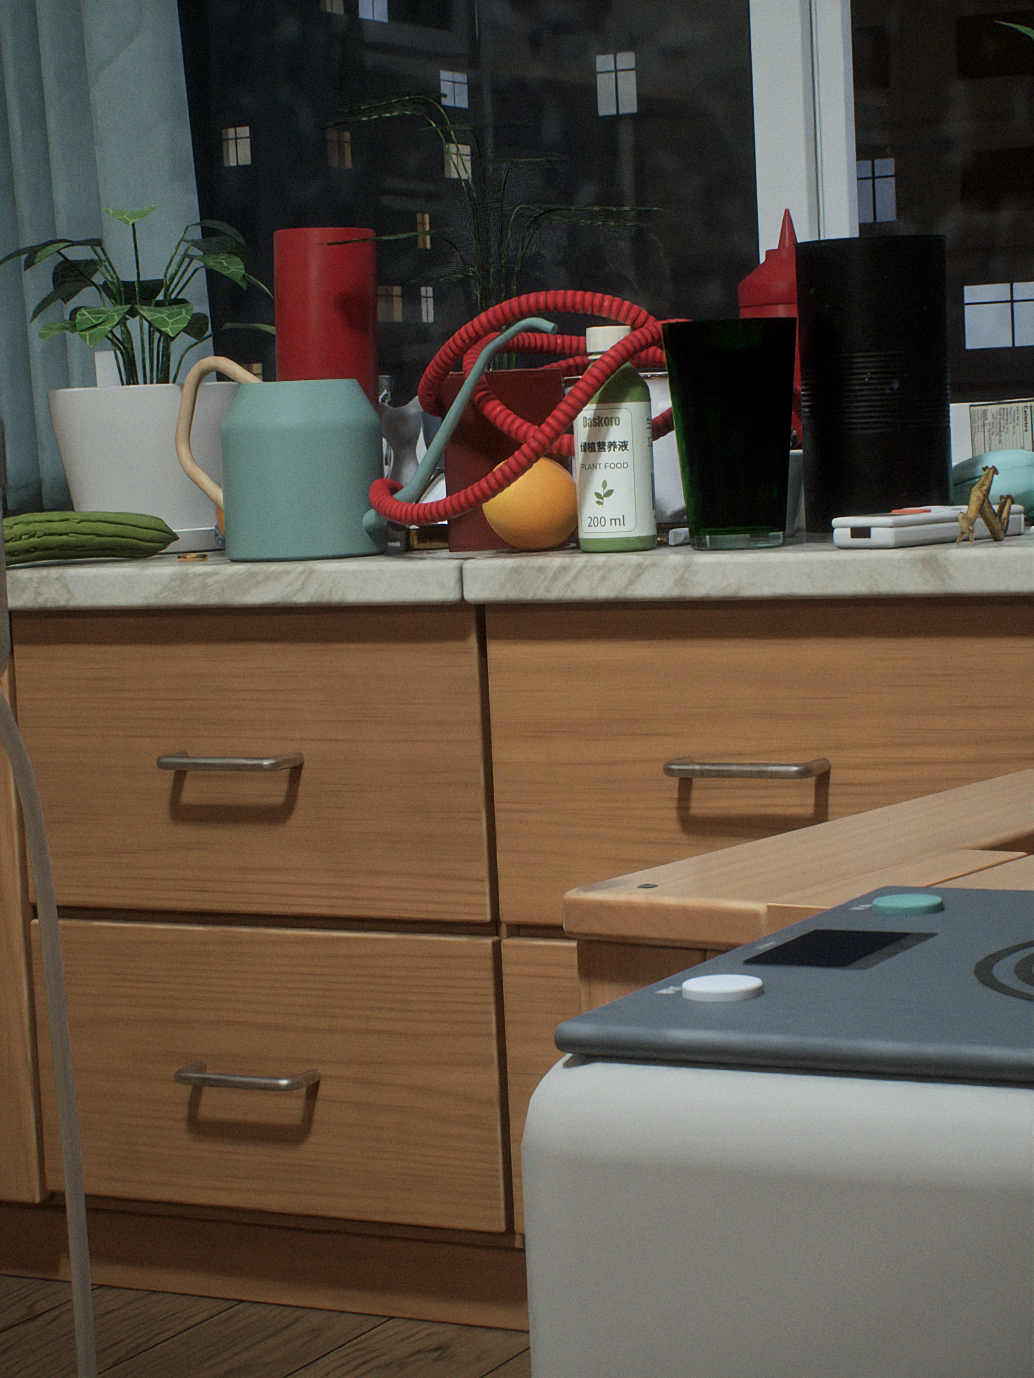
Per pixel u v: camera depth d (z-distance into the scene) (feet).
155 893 7.375
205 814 7.287
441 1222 7.094
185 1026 7.372
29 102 8.927
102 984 7.474
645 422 6.805
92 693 7.404
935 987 2.499
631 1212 2.364
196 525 7.932
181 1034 7.380
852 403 6.724
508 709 6.883
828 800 6.547
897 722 6.457
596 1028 2.413
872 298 6.689
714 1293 2.338
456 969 7.010
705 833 6.688
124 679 7.357
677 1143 2.347
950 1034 2.312
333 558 7.151
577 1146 2.385
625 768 6.762
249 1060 7.296
